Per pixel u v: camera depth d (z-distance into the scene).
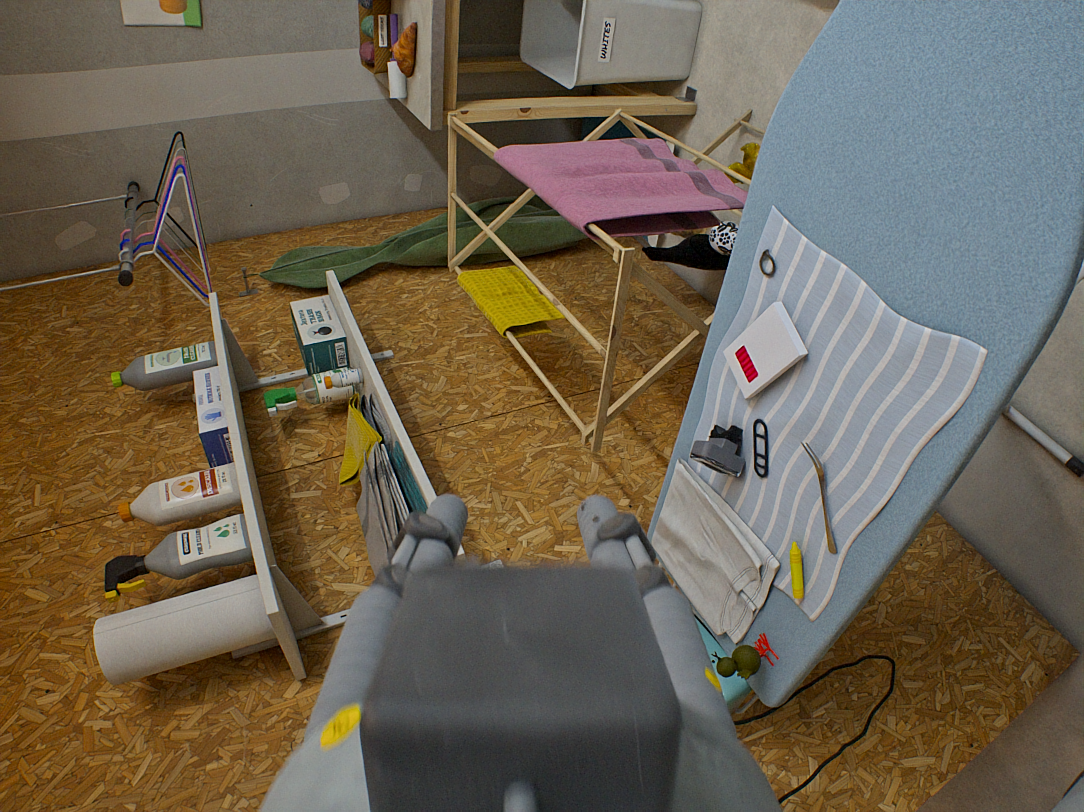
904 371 0.607
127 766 0.898
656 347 1.951
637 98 1.959
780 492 0.815
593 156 1.258
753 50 1.734
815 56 0.602
